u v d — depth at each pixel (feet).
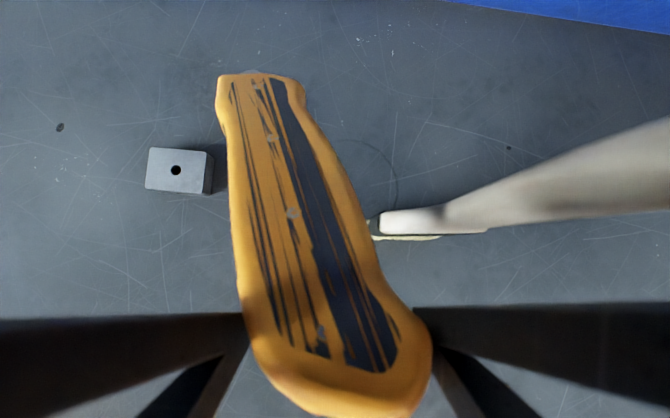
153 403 0.218
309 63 0.835
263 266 0.293
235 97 0.464
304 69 0.834
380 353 0.245
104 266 0.783
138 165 0.804
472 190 0.821
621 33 0.864
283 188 0.353
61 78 0.816
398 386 0.231
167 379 0.767
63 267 0.780
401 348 0.248
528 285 0.806
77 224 0.789
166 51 0.828
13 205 0.788
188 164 0.755
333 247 0.305
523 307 0.176
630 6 0.792
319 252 0.301
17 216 0.787
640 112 0.849
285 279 0.284
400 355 0.244
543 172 0.178
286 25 0.842
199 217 0.798
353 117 0.828
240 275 0.291
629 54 0.860
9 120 0.804
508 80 0.846
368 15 0.850
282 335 0.254
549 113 0.842
